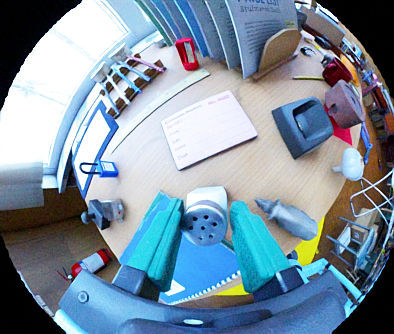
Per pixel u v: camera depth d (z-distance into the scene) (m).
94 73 0.212
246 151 0.163
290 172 0.147
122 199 0.208
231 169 0.167
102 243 0.719
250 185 0.160
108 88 0.230
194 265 0.157
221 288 0.161
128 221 0.204
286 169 0.148
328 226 0.617
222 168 0.169
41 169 0.166
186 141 0.172
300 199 0.141
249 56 0.112
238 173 0.164
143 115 0.199
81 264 0.345
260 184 0.157
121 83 0.231
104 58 0.212
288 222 0.099
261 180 0.157
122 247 0.211
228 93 0.160
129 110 0.212
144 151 0.198
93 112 0.252
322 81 0.116
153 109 0.194
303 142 0.116
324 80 0.113
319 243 0.629
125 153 0.208
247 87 0.162
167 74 0.196
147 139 0.197
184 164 0.172
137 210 0.199
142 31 0.202
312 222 0.093
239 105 0.156
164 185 0.187
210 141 0.165
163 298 0.170
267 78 0.153
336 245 0.435
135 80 0.180
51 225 0.338
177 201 0.086
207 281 0.151
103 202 0.186
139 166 0.199
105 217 0.185
